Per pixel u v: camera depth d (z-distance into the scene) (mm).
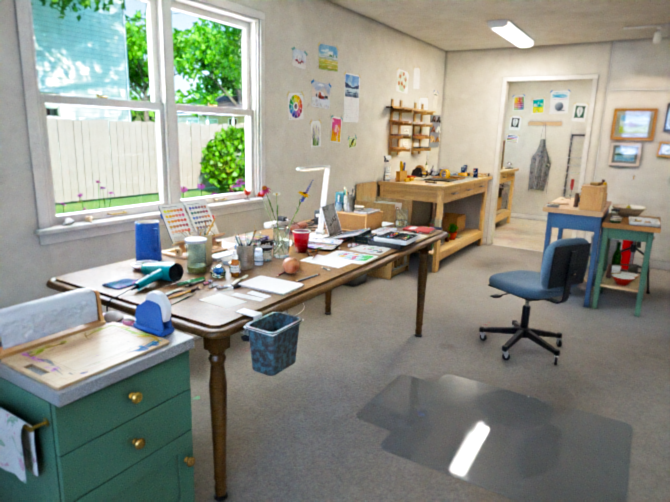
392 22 4936
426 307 4210
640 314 4184
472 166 6615
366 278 4999
